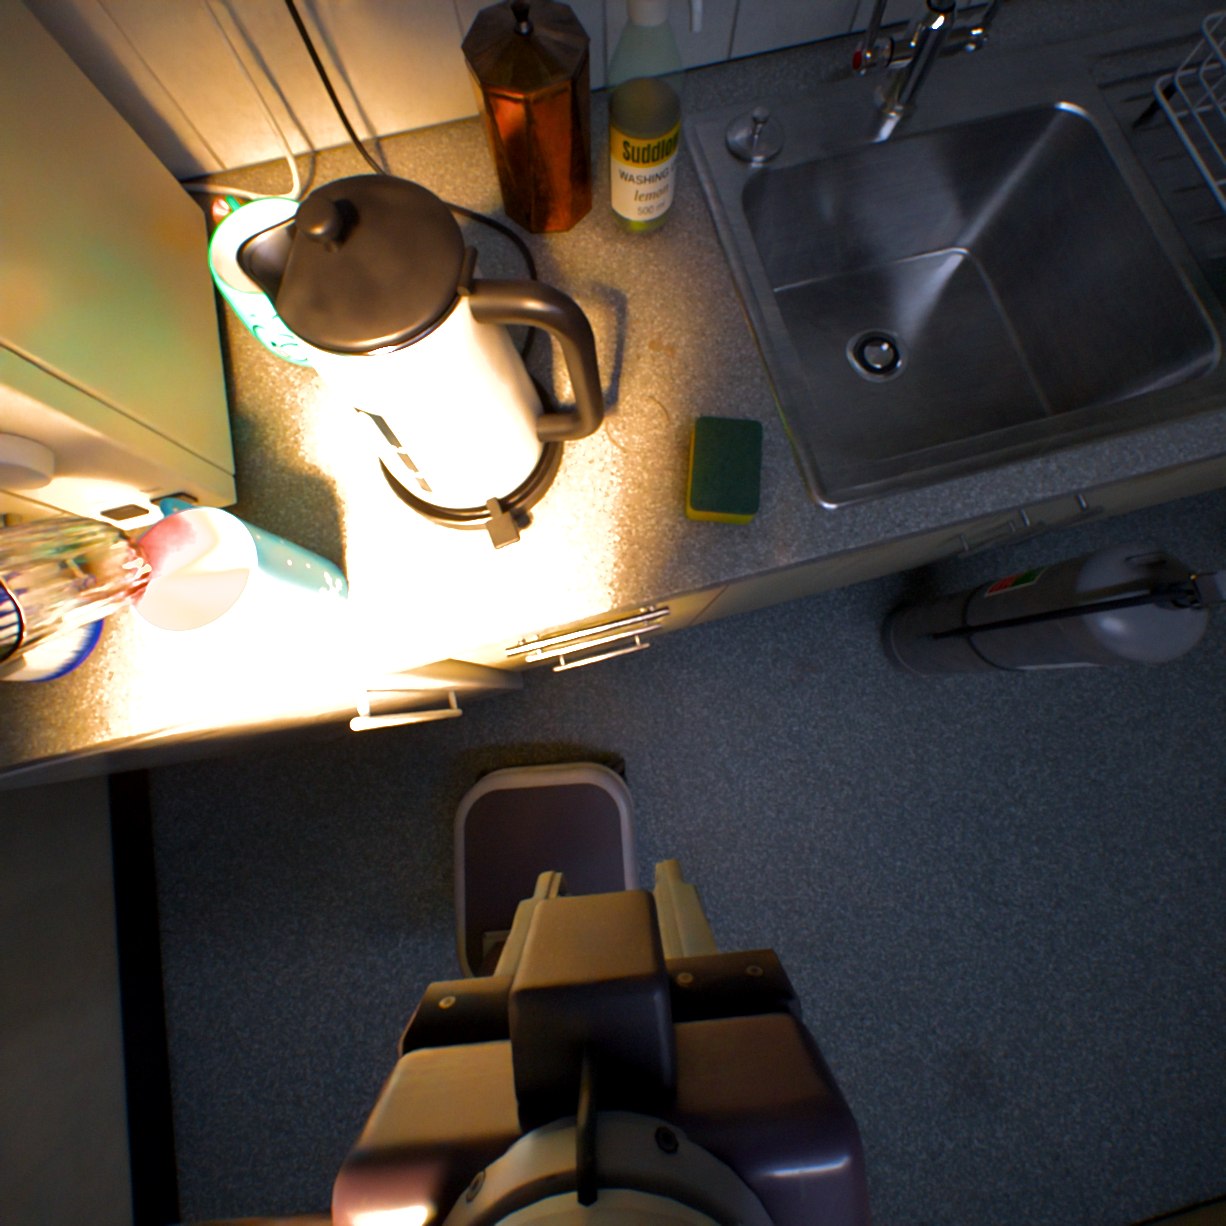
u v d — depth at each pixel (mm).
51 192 351
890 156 569
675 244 531
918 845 1255
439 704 1076
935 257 722
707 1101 89
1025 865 1243
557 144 451
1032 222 639
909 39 497
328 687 470
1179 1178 1117
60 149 367
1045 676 1331
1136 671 1330
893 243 689
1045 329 654
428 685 680
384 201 276
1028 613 867
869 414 676
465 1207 76
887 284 714
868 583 1385
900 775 1288
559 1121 84
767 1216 78
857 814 1271
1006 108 557
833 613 1370
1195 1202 1108
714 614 1090
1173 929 1212
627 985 92
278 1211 1126
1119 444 481
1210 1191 1112
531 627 454
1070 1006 1184
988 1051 1168
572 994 92
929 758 1295
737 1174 81
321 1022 1197
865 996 1193
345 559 469
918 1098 1152
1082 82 562
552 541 470
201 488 428
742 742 1308
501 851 1034
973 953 1208
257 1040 1191
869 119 556
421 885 1252
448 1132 87
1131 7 586
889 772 1289
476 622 456
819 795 1281
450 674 740
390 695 679
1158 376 549
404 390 299
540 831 1040
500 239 535
